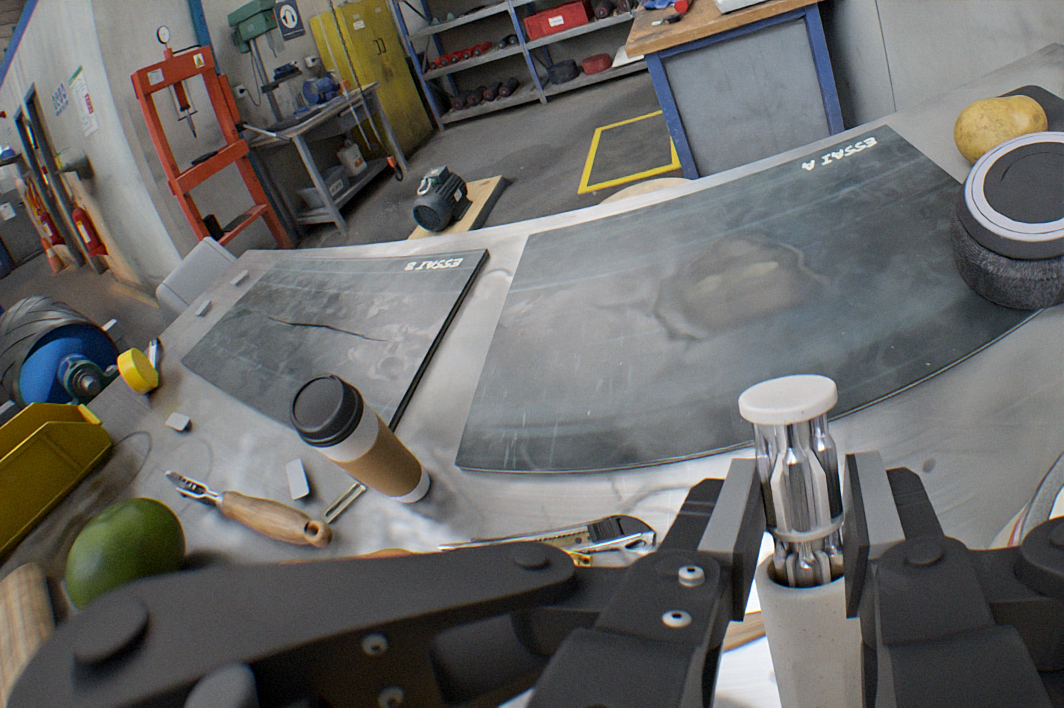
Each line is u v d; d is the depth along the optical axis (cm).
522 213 227.7
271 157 230.7
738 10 159.5
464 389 27.0
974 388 18.5
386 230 230.8
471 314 37.2
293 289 40.0
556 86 423.4
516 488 17.4
